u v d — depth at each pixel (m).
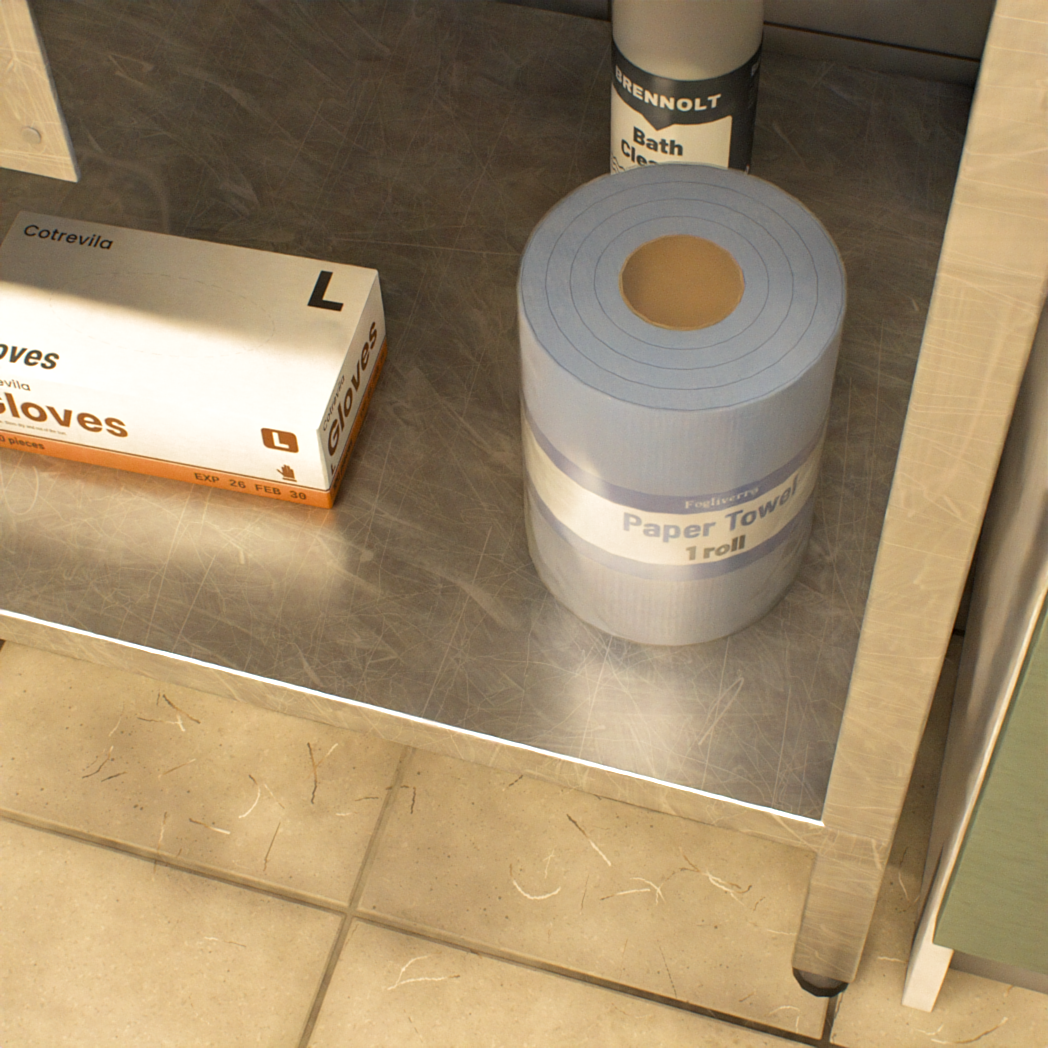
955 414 0.682
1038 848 0.875
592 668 0.998
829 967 1.062
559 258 0.912
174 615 1.024
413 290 1.164
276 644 1.011
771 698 0.984
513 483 1.073
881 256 1.172
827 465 1.075
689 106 1.062
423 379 1.121
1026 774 0.830
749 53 1.054
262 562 1.044
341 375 1.038
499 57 1.292
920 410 0.686
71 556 1.049
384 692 0.992
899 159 1.223
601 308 0.891
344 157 1.237
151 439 1.052
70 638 1.026
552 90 1.271
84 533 1.059
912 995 1.078
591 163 1.228
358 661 1.004
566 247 0.916
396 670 1.000
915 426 0.694
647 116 1.077
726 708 0.981
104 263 1.086
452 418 1.102
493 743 0.975
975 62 1.281
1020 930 0.940
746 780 0.956
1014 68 0.560
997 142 0.583
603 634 1.010
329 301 1.064
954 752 1.091
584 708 0.983
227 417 1.020
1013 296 0.630
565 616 1.018
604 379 0.865
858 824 0.929
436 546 1.048
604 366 0.870
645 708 0.982
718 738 0.971
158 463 1.070
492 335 1.140
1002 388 0.665
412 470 1.080
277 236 1.195
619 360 0.872
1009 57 0.557
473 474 1.077
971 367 0.661
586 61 1.288
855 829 0.934
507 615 1.019
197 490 1.075
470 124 1.253
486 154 1.235
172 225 1.203
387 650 1.008
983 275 0.627
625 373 0.867
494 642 1.009
